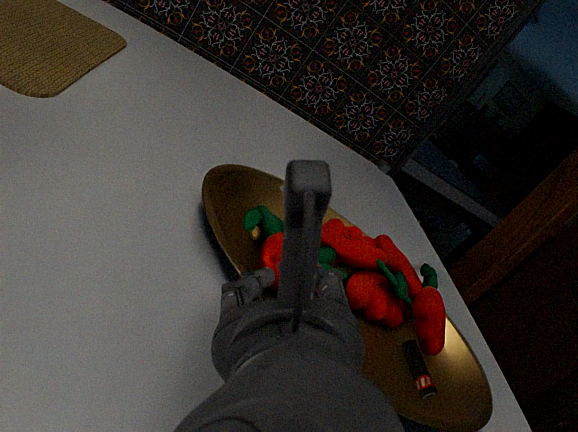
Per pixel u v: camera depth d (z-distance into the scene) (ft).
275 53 2.024
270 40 1.980
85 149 0.850
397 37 2.019
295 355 0.256
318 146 2.013
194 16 1.869
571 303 3.462
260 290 0.668
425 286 1.101
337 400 0.252
